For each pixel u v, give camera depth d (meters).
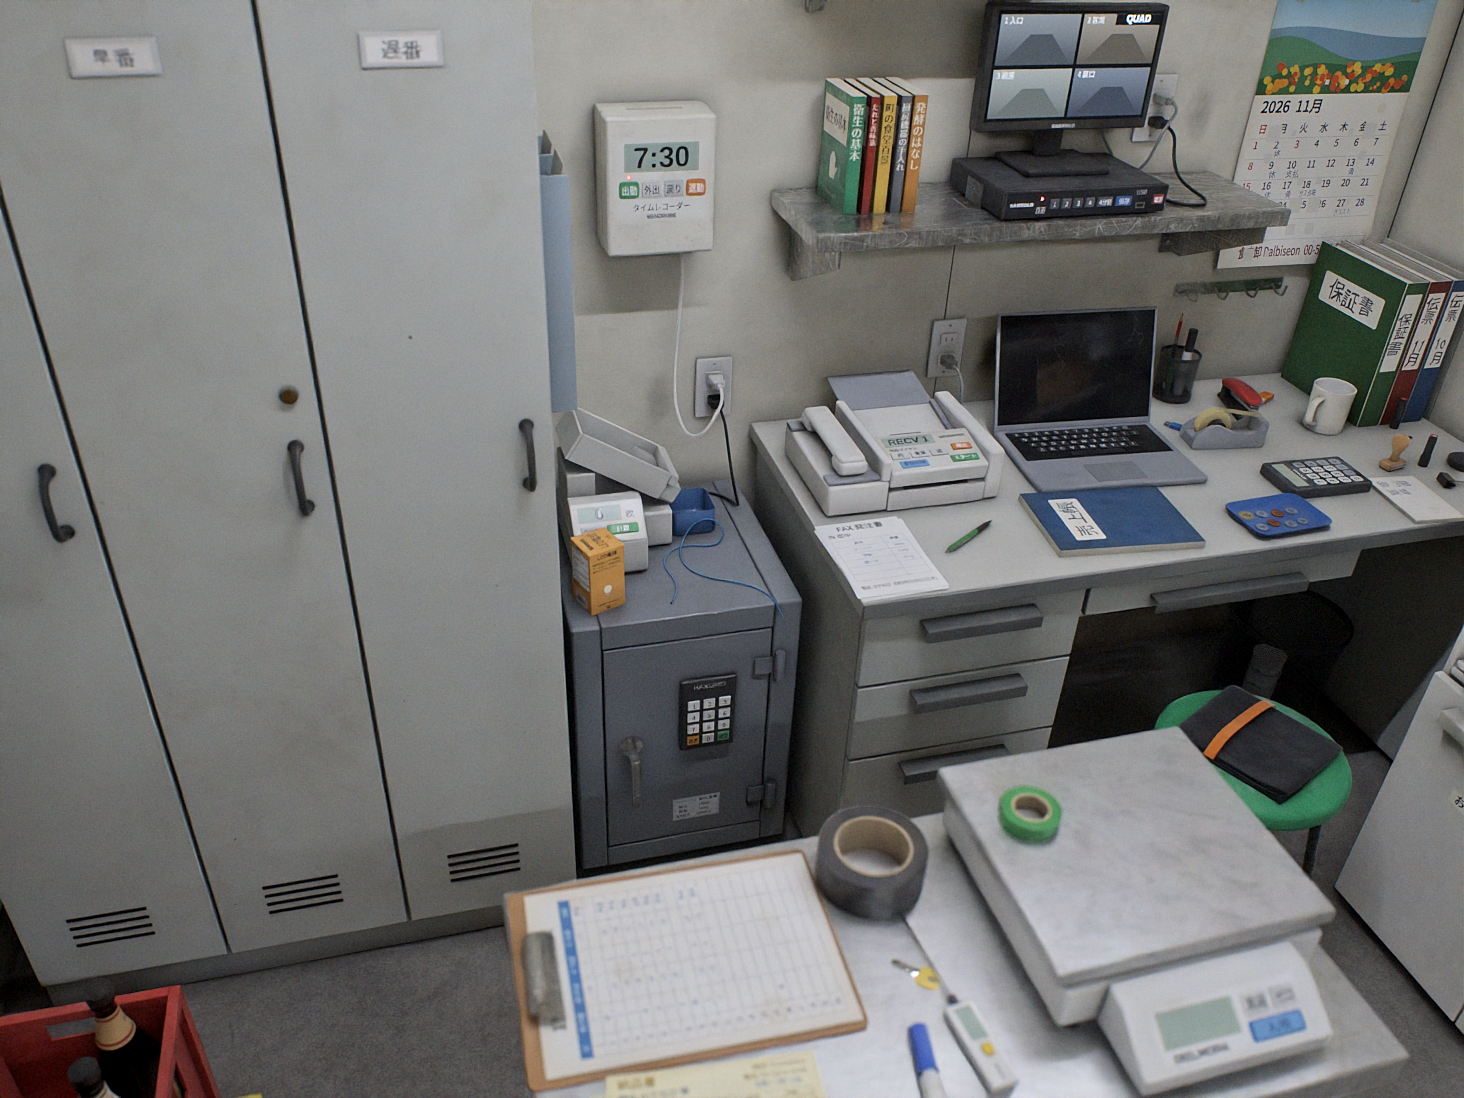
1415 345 2.299
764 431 2.278
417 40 1.317
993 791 1.249
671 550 2.134
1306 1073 1.079
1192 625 2.983
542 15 1.823
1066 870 1.161
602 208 1.948
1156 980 1.082
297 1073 1.908
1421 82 2.302
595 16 1.844
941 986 1.148
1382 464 2.230
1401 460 2.231
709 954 1.166
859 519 2.020
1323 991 1.155
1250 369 2.584
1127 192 1.989
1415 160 2.393
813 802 2.235
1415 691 2.486
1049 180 1.998
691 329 2.180
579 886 1.233
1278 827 1.873
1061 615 1.954
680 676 2.046
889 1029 1.107
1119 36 1.959
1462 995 1.985
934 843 1.303
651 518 2.106
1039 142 2.063
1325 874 2.332
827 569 1.992
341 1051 1.944
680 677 2.047
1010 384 2.254
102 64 1.247
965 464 2.028
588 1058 1.067
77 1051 1.693
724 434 2.320
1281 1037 1.070
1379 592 2.552
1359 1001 1.146
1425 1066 1.980
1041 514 2.026
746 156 2.030
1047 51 1.940
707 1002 1.120
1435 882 2.016
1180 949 1.090
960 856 1.289
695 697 2.065
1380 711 2.588
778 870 1.258
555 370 1.692
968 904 1.234
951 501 2.065
